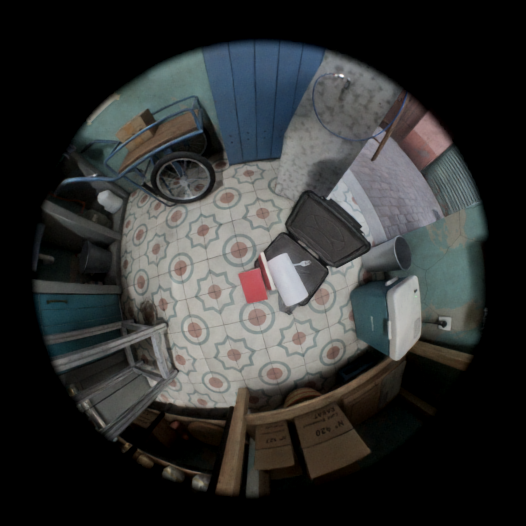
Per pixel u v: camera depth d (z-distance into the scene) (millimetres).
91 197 446
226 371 608
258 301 648
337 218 451
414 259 425
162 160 366
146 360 595
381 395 322
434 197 904
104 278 626
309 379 599
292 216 594
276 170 792
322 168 434
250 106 359
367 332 525
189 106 352
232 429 286
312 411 370
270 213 737
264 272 601
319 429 254
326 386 586
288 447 204
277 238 699
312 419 322
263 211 739
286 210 741
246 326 650
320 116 218
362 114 139
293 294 530
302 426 298
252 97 303
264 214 736
